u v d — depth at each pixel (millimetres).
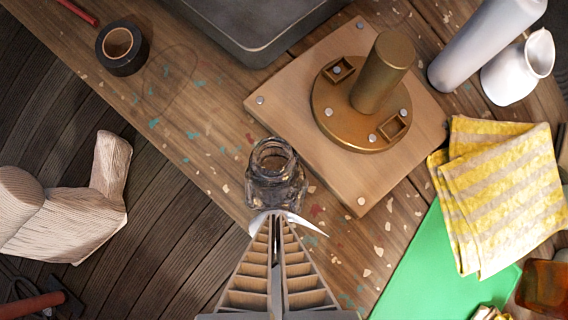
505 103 239
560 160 267
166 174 850
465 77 198
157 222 908
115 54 167
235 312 83
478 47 152
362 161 244
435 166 267
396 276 310
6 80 530
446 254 310
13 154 647
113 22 143
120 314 1000
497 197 263
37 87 580
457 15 199
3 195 360
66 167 735
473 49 156
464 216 271
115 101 188
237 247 1004
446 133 242
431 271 315
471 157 240
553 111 258
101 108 688
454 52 173
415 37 209
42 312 863
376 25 200
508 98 226
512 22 115
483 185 256
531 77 186
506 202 267
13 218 412
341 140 221
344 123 214
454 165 246
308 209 271
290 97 210
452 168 249
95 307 964
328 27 196
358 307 318
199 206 921
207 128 222
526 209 274
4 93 546
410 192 279
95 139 728
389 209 283
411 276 313
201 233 959
